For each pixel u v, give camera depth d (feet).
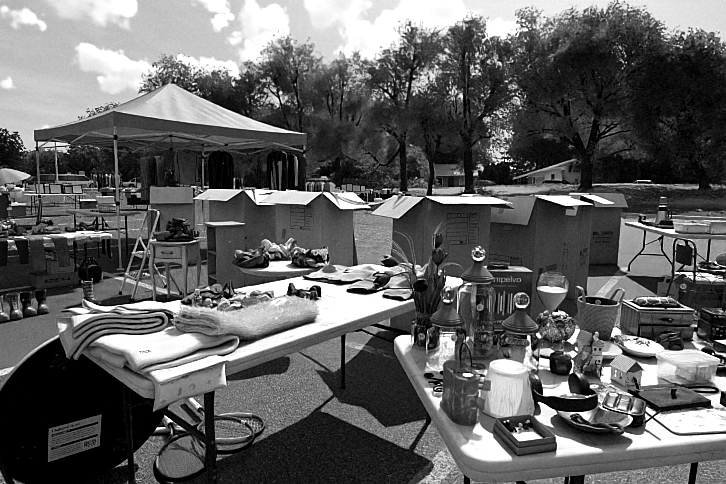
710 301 5.504
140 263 22.898
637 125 95.593
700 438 3.076
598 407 3.321
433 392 3.814
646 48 90.279
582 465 2.932
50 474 5.760
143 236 33.977
